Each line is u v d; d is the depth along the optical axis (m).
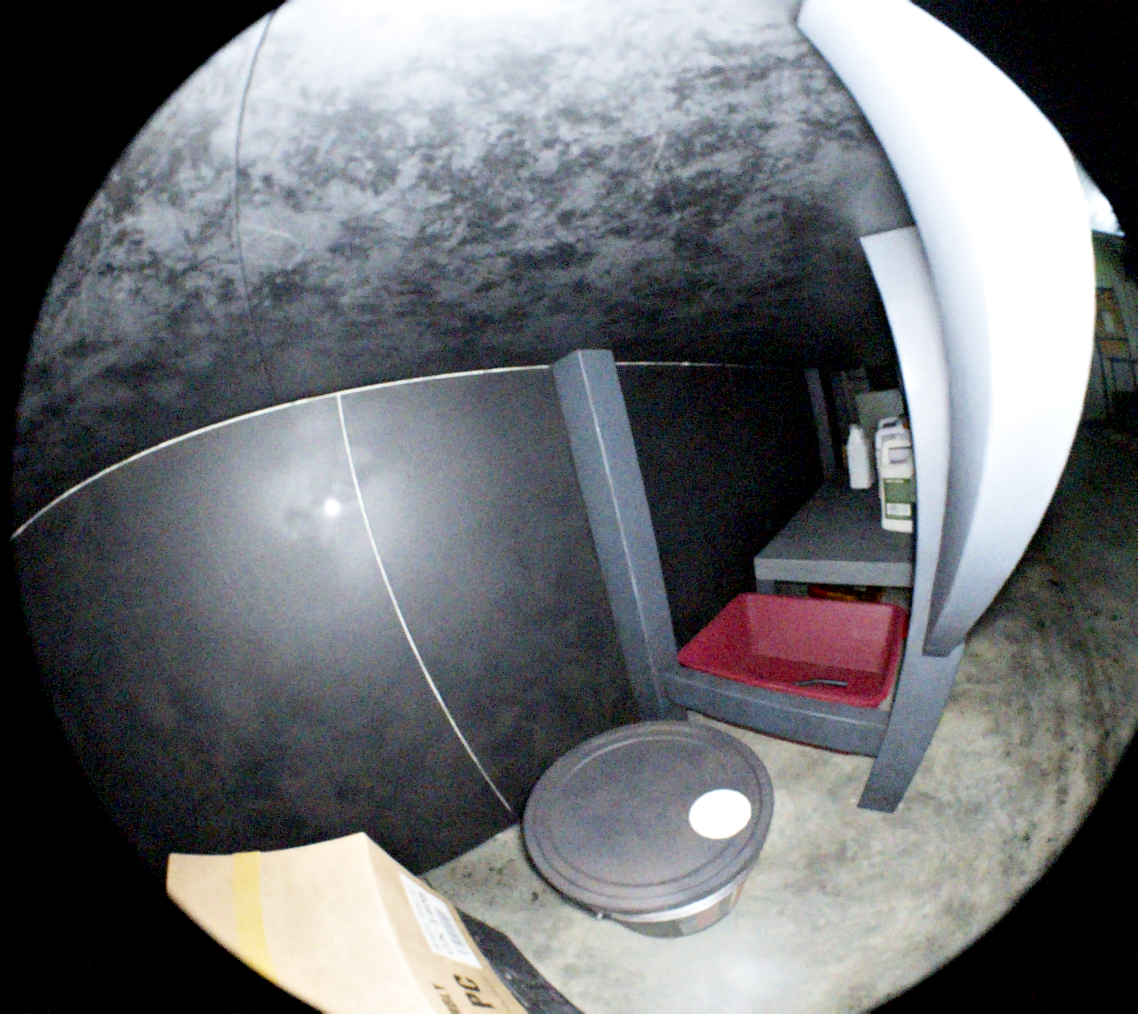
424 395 0.539
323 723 0.383
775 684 0.641
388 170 0.117
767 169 0.170
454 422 0.575
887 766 0.362
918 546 0.319
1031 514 0.075
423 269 0.238
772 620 1.007
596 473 0.696
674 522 0.951
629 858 0.256
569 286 0.357
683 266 0.351
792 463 1.623
